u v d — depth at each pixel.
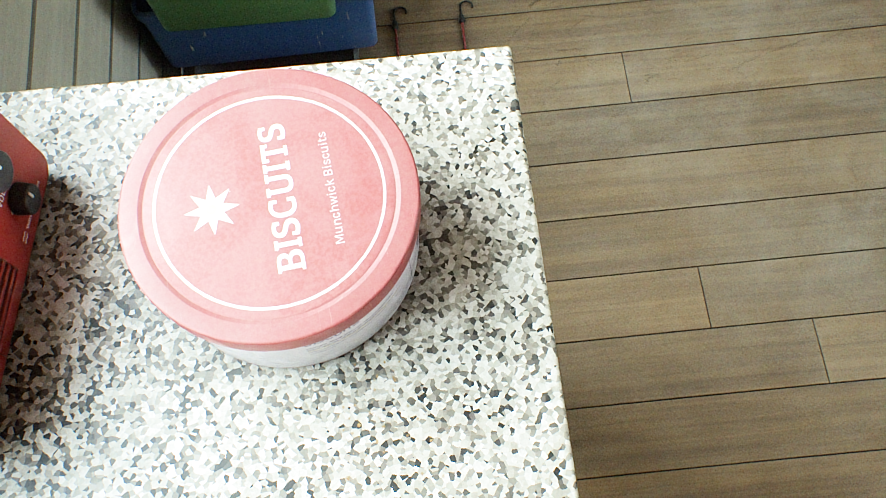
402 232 0.552
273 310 0.535
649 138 1.677
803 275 1.573
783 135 1.675
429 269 0.637
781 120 1.686
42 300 0.634
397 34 1.771
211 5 1.322
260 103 0.588
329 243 0.550
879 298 1.556
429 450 0.591
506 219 0.651
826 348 1.525
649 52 1.746
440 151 0.672
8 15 1.014
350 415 0.600
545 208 1.629
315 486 0.584
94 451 0.595
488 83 0.693
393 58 0.703
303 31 1.490
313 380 0.610
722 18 1.771
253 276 0.543
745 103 1.701
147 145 0.577
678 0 1.789
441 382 0.607
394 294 0.591
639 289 1.569
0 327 0.605
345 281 0.541
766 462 1.458
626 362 1.522
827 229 1.604
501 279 0.634
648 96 1.710
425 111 0.685
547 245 1.602
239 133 0.580
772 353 1.523
